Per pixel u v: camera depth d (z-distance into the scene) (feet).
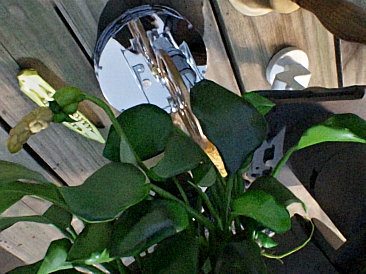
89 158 1.424
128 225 0.337
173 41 1.166
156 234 0.326
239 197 0.383
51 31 1.101
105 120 1.349
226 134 0.366
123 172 0.362
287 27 1.391
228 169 0.382
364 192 0.683
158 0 1.161
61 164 1.394
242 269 0.354
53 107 0.364
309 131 0.475
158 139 0.445
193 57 1.225
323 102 0.949
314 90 1.016
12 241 1.537
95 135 1.324
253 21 1.324
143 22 1.096
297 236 0.754
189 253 0.344
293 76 1.363
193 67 1.226
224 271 0.348
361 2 1.444
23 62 1.125
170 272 0.324
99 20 1.133
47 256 0.360
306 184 0.869
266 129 0.388
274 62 1.432
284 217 0.382
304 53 1.452
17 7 1.032
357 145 0.788
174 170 0.380
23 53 1.110
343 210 0.715
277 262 0.762
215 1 1.240
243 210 0.377
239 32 1.331
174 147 0.396
